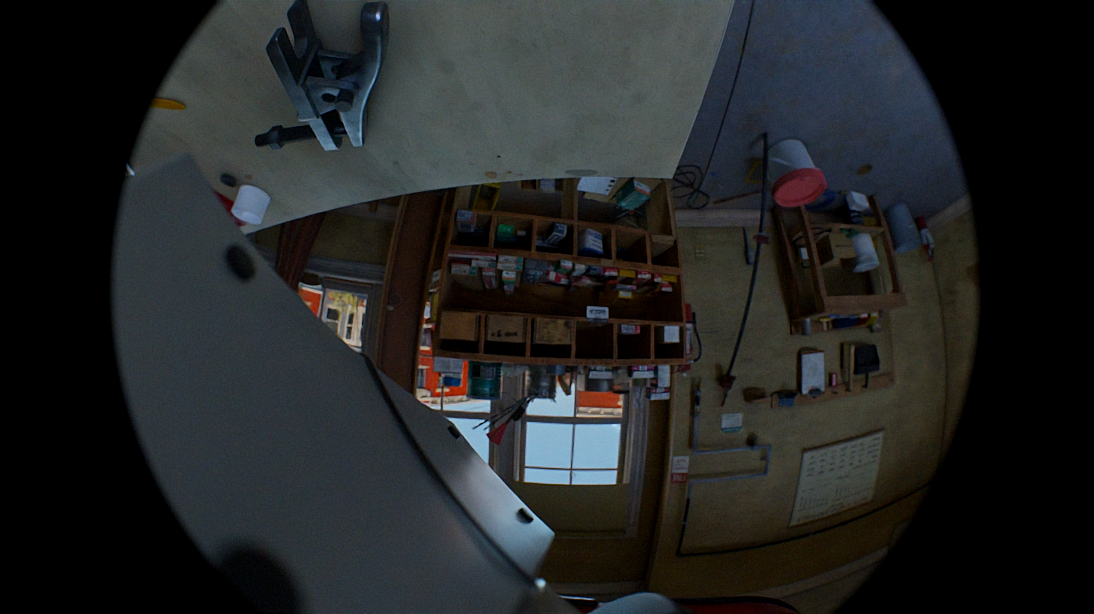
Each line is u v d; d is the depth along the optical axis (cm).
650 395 129.7
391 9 11.4
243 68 10.7
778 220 159.0
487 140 26.5
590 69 17.7
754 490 125.5
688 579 116.2
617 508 163.0
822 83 61.3
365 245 184.5
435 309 124.3
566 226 135.3
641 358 132.9
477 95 20.6
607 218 212.6
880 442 94.1
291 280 145.4
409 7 11.6
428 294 199.7
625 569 149.3
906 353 101.6
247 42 8.7
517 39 15.2
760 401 132.9
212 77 9.4
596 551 156.6
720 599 7.4
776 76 69.1
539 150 28.1
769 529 110.9
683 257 181.6
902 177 80.9
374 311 177.5
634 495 166.3
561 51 16.2
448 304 130.3
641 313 160.5
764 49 60.1
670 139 24.4
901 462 77.6
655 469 172.6
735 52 66.3
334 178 30.7
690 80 17.0
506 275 122.7
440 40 14.8
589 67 17.5
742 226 173.5
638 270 134.4
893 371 100.4
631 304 160.8
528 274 129.7
